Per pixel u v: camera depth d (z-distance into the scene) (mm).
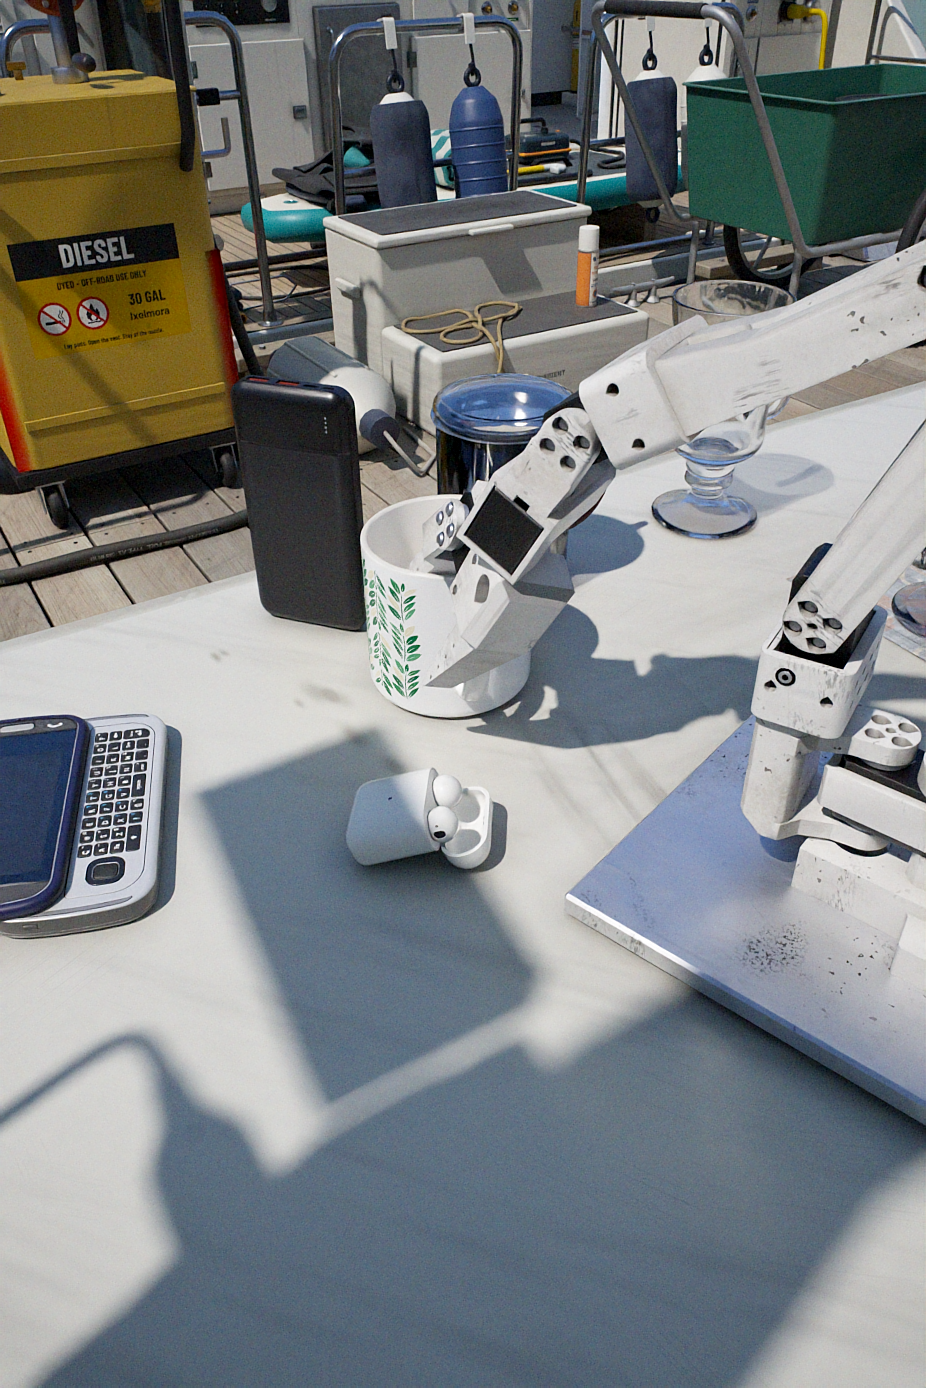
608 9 2506
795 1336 310
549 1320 313
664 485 770
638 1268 325
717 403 341
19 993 410
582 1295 319
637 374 346
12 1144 360
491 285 2635
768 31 5482
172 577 1958
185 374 2098
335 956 423
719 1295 319
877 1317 314
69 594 1914
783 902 427
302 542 586
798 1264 326
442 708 540
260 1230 335
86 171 1830
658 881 438
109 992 410
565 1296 319
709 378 338
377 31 2931
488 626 431
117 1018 400
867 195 2691
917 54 5404
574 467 383
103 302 1951
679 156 4080
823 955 405
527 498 388
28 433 2000
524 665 554
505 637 438
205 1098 373
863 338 305
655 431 353
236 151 4412
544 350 2483
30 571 1942
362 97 4546
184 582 1942
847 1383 300
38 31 2573
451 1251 330
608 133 5911
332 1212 340
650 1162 353
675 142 3448
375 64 4506
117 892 436
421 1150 357
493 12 4697
